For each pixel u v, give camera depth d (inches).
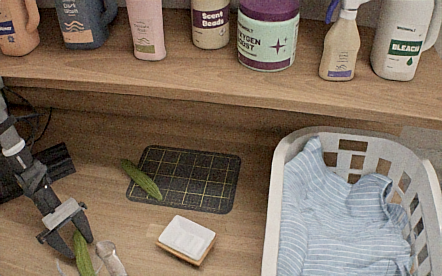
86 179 43.68
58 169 42.68
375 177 34.95
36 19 32.01
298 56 33.01
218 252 37.11
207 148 47.23
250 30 28.92
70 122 50.84
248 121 48.87
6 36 32.36
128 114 51.54
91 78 30.89
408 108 28.08
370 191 34.54
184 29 36.52
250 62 30.87
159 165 45.13
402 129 45.33
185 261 36.39
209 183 43.20
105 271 35.40
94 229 38.83
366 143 47.74
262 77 30.69
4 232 38.01
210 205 41.05
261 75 30.89
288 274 26.37
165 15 38.83
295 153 34.34
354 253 29.56
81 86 31.17
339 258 29.37
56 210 33.08
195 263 34.68
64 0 30.52
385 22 28.07
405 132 46.31
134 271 35.51
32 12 31.33
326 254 29.37
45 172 34.18
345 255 29.49
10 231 38.15
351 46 28.08
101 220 39.66
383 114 27.97
